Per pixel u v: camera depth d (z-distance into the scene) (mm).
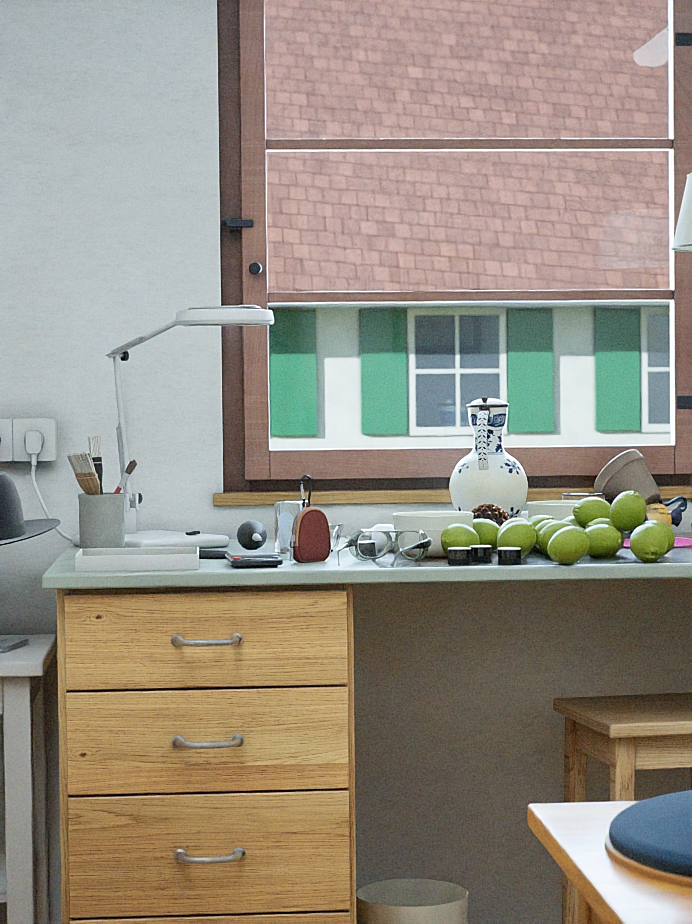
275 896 3266
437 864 4009
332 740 3263
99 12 3902
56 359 3919
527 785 4017
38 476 3925
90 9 3900
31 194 3905
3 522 3603
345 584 3276
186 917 3258
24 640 3734
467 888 4015
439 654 3995
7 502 3615
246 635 3247
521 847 4020
